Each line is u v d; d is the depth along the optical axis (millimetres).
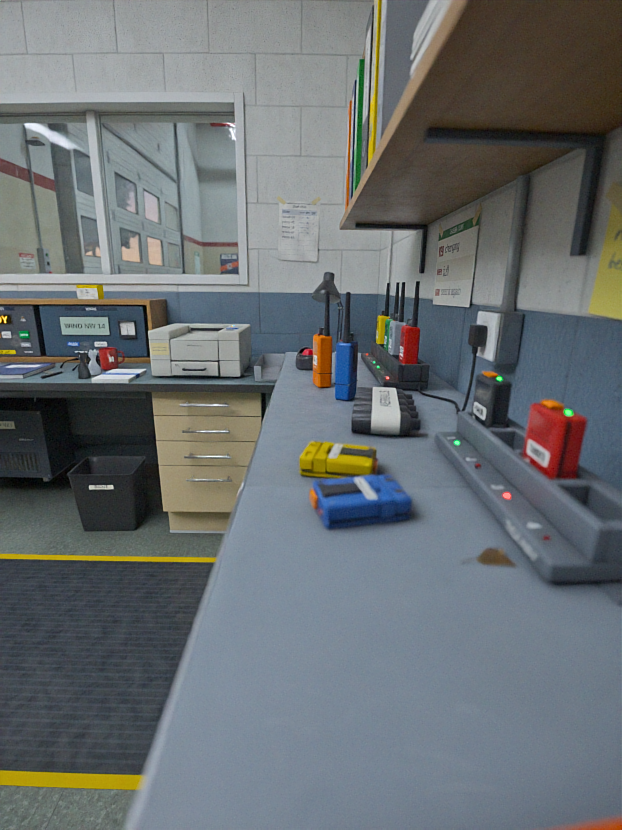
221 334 1729
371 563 381
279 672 271
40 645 1351
